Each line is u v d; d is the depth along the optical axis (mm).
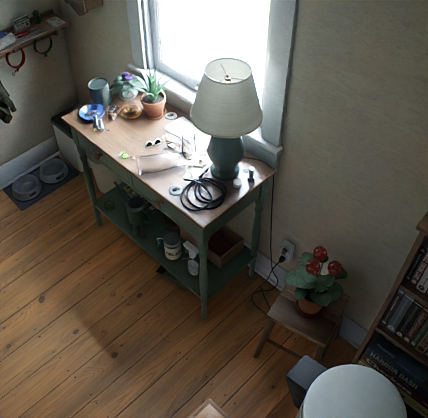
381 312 1614
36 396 2150
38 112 3026
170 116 2279
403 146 1537
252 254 2475
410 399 1719
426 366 1588
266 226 2387
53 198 3027
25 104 2917
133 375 2237
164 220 2633
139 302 2515
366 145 1653
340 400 1461
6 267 2659
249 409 2124
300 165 1964
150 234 2584
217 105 1665
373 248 1904
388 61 1407
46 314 2456
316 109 1735
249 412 2114
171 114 2289
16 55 2684
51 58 2880
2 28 2522
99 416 2095
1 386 2176
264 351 2324
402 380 1694
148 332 2396
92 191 2650
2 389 2166
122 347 2337
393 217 1736
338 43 1506
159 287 2580
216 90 1639
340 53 1522
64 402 2135
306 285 1823
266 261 2535
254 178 1984
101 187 3012
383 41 1382
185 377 2232
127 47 2425
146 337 2376
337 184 1865
